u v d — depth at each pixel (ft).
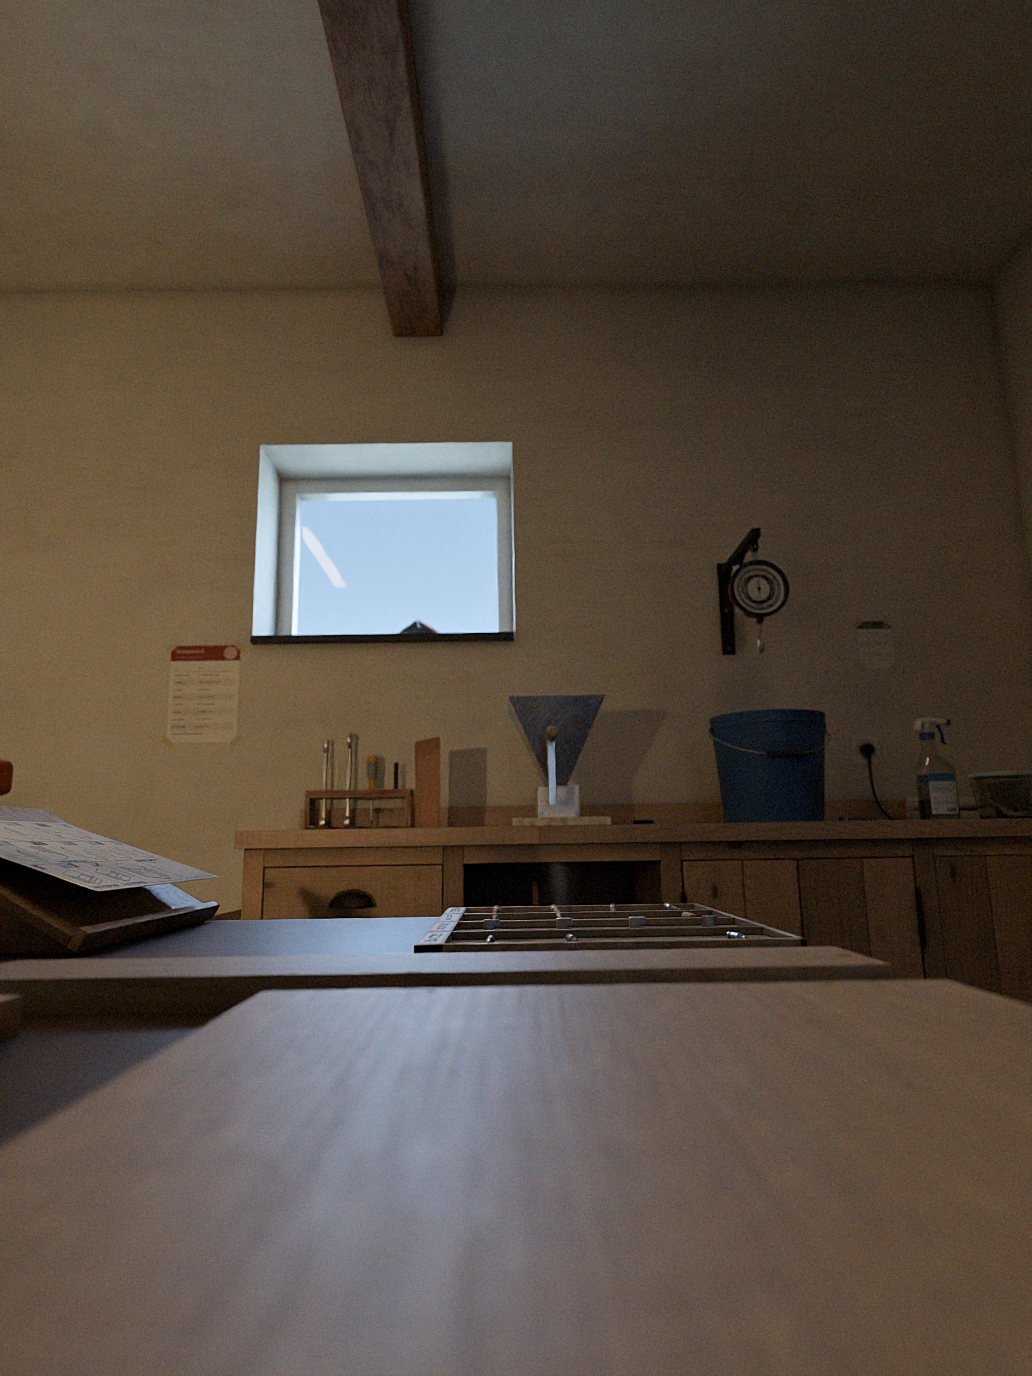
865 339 9.260
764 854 6.319
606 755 8.427
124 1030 1.326
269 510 9.325
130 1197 0.541
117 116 7.100
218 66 6.660
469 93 6.936
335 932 2.773
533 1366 0.360
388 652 8.610
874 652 8.622
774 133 7.377
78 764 8.394
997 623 8.686
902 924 6.231
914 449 9.029
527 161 7.638
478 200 8.091
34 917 2.248
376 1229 0.491
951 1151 0.597
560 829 6.283
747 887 6.275
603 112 7.137
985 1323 0.386
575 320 9.290
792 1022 1.024
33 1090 1.002
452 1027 1.027
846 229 8.556
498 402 9.111
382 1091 0.765
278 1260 0.456
